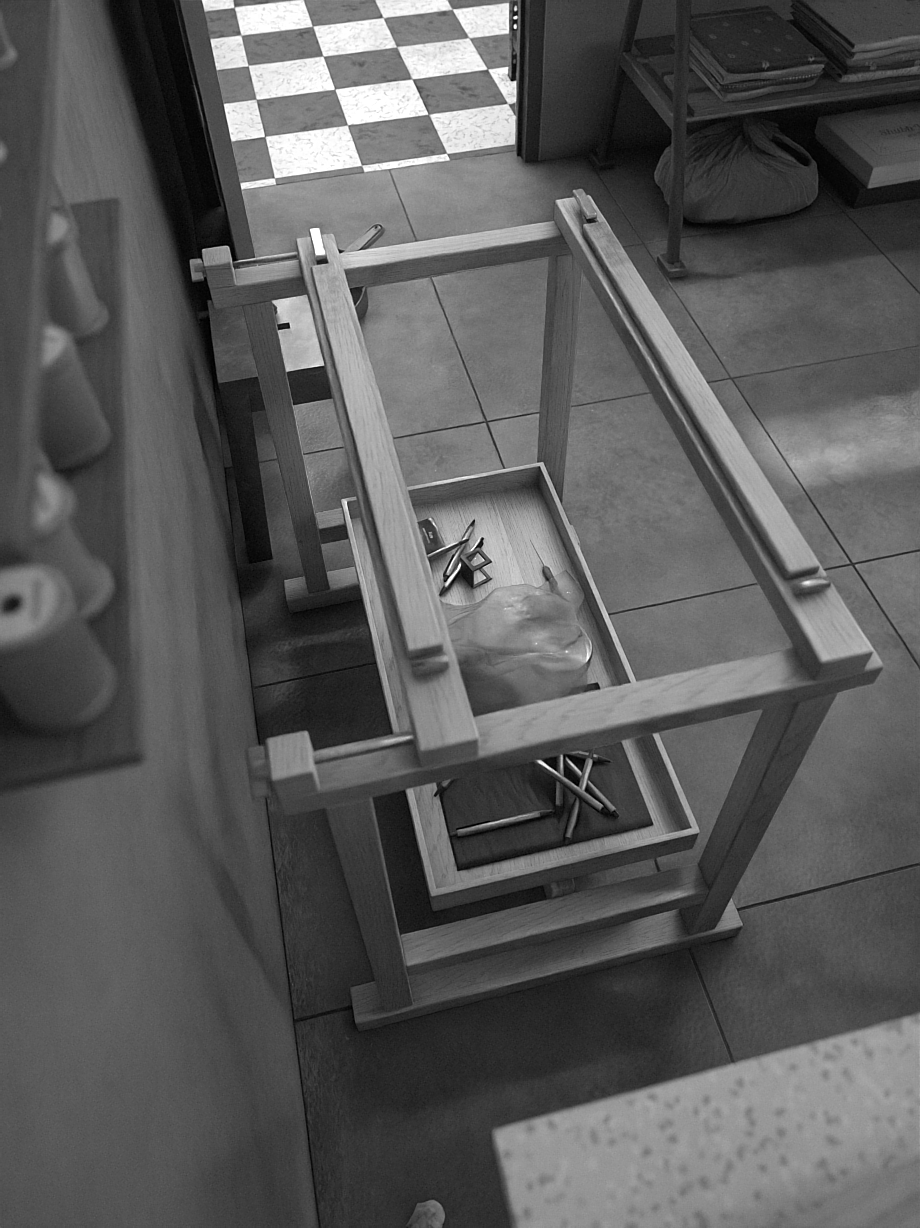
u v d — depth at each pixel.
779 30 2.264
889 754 1.552
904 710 1.602
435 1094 1.260
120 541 0.477
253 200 2.656
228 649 1.436
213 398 2.083
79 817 0.553
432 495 1.590
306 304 1.670
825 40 2.273
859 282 2.352
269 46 3.275
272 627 1.740
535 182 2.680
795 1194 0.515
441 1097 1.257
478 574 1.508
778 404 2.082
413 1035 1.305
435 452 2.014
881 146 2.525
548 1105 1.248
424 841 1.190
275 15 3.435
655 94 2.271
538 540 1.549
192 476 1.421
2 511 0.310
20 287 0.388
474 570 1.458
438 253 1.275
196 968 0.780
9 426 0.335
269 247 2.509
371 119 2.932
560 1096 1.255
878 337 2.217
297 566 1.829
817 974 1.342
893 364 2.156
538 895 1.421
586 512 1.898
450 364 2.193
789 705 0.888
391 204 2.626
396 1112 1.248
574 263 1.332
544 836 1.231
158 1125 0.586
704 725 1.593
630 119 2.722
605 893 1.215
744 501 0.928
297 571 1.821
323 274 1.174
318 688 1.657
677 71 2.133
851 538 1.839
